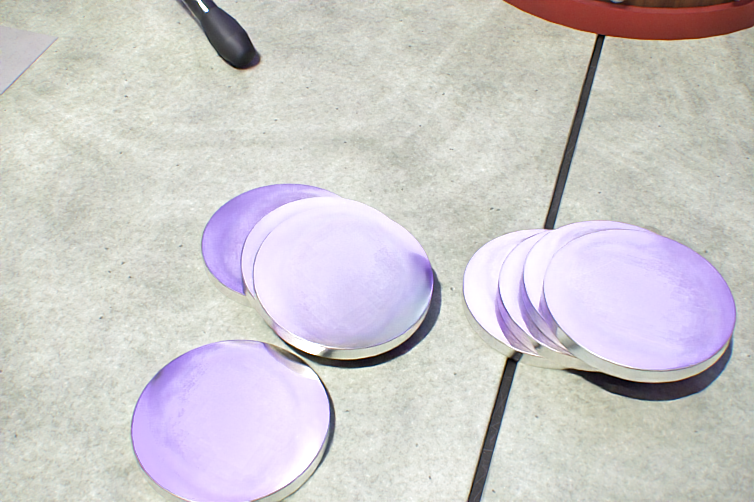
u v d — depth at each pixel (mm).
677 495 462
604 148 647
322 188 616
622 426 490
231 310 542
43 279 558
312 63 714
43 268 564
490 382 508
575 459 476
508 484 465
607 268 513
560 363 503
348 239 540
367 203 606
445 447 480
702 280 508
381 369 514
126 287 554
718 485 466
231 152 641
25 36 735
